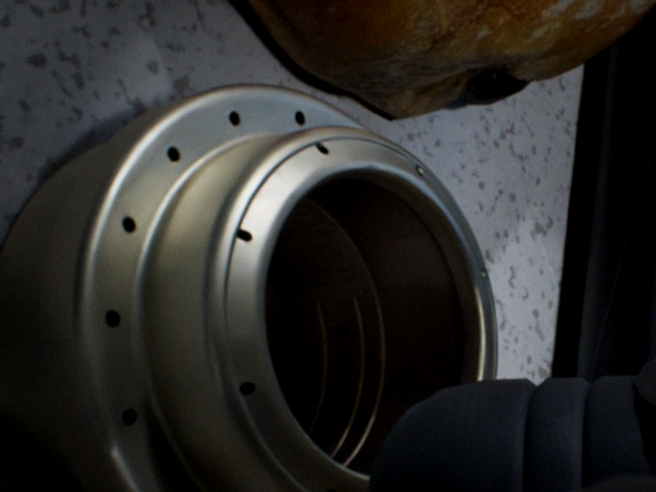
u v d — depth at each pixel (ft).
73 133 0.622
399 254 0.652
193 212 0.536
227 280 0.516
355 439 0.657
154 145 0.550
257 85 0.602
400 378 0.662
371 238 0.654
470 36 0.684
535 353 0.884
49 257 0.533
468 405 0.364
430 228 0.621
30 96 0.606
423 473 0.356
